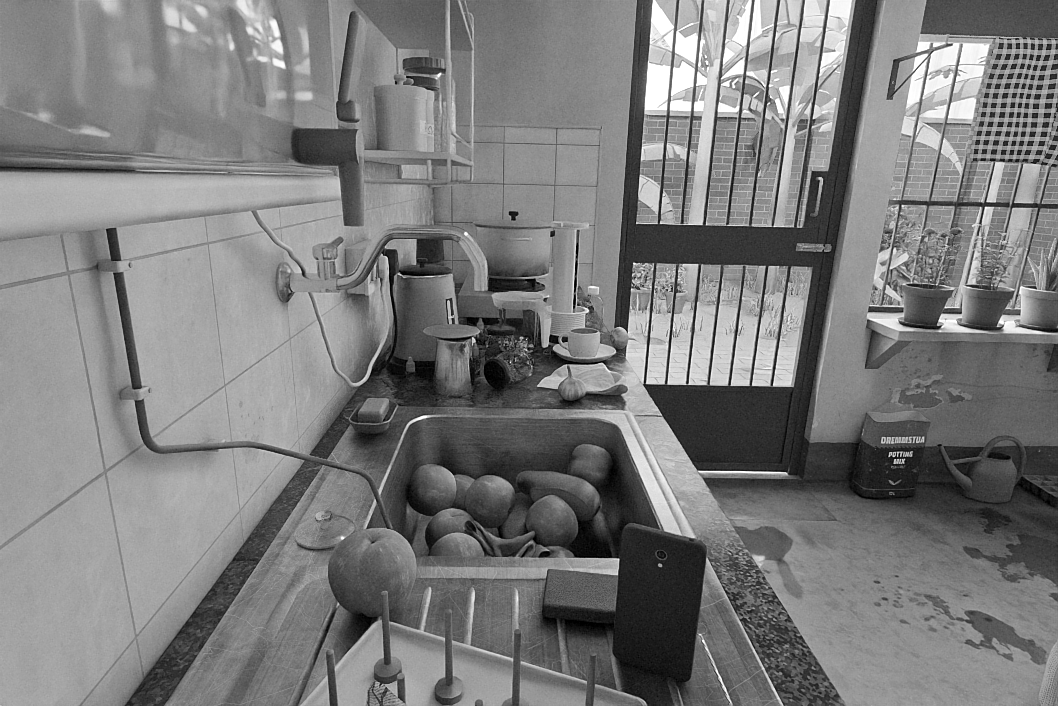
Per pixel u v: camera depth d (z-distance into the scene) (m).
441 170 2.355
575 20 2.215
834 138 2.390
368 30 1.311
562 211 2.405
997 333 2.342
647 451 0.961
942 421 2.684
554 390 1.241
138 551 0.504
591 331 1.476
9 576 0.373
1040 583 2.070
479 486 0.974
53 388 0.406
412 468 1.064
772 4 6.287
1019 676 1.671
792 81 2.338
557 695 0.501
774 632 0.584
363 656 0.537
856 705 1.564
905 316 2.434
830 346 2.579
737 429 2.748
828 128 6.532
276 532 0.726
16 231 0.160
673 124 7.862
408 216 1.794
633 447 0.978
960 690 1.619
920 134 5.974
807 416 2.725
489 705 0.490
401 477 0.967
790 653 0.558
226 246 0.650
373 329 1.360
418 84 1.248
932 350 2.590
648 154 7.148
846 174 2.429
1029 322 2.423
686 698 0.512
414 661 0.533
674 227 2.480
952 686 1.631
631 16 2.214
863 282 2.503
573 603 0.596
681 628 0.513
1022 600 1.982
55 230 0.175
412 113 1.050
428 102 1.163
